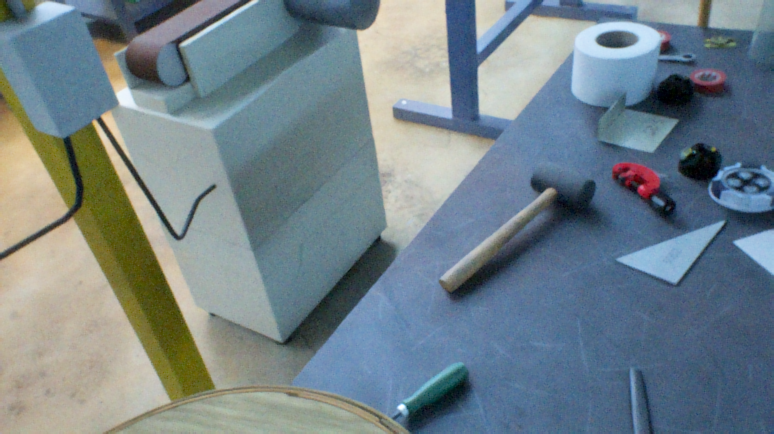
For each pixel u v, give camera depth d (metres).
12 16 1.108
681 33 1.597
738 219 1.118
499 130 2.843
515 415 0.890
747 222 1.111
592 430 0.864
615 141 1.313
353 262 2.337
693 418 0.863
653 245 1.095
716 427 0.852
